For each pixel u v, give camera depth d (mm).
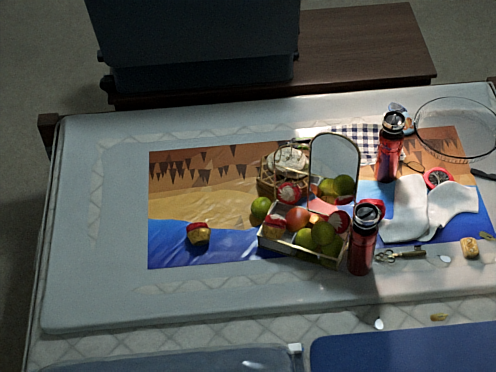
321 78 2575
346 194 1912
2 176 2937
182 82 2515
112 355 1813
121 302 1915
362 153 2234
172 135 2325
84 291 1941
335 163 1838
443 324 1843
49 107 3204
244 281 1947
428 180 2125
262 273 1963
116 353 1816
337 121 2345
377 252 1997
